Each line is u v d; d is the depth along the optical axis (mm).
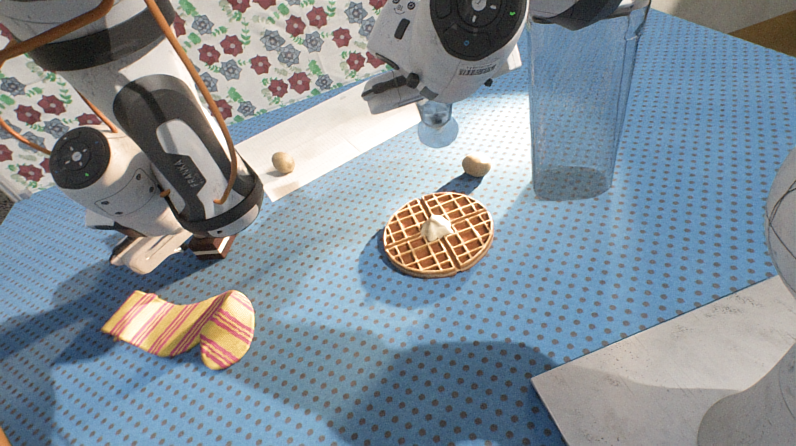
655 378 448
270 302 651
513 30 302
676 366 452
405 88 497
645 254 571
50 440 560
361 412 499
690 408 422
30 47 230
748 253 540
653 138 734
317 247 717
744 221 575
